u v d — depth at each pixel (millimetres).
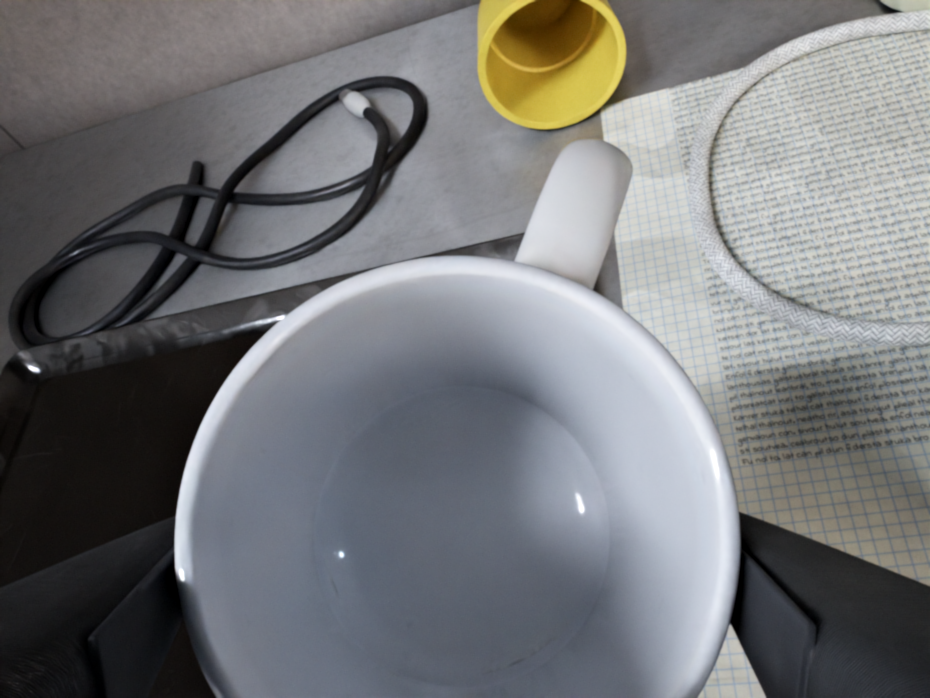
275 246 492
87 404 463
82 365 483
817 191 375
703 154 400
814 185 378
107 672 92
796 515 296
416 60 554
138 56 614
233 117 595
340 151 525
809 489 300
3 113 661
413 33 575
